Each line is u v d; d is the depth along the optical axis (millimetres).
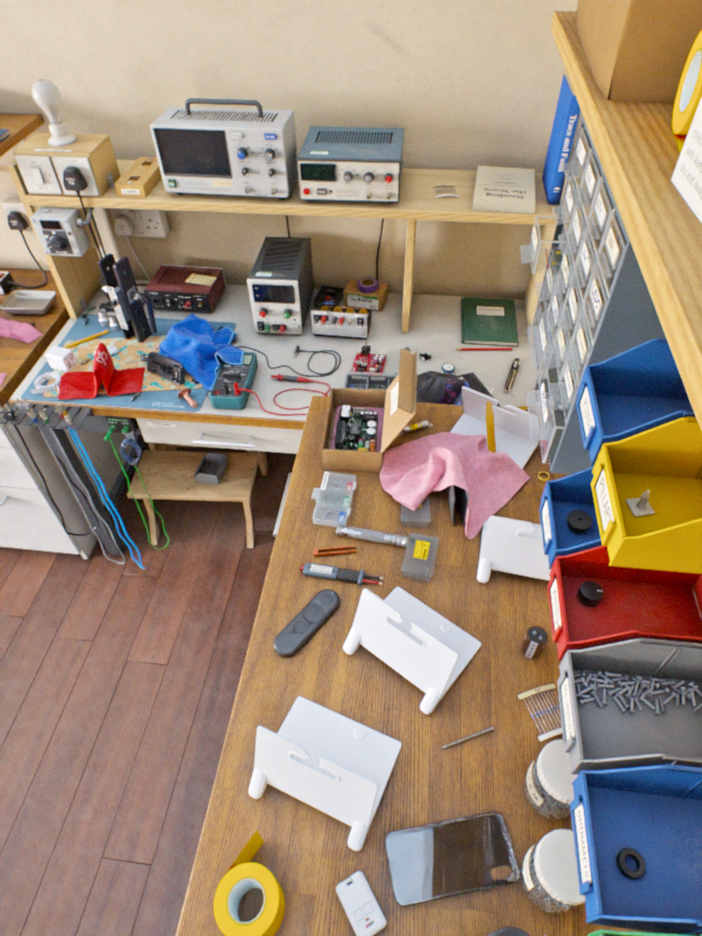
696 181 381
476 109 1460
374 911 669
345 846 724
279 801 758
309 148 1393
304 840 729
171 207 1462
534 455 1145
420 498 1042
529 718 820
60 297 1837
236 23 1390
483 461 1083
